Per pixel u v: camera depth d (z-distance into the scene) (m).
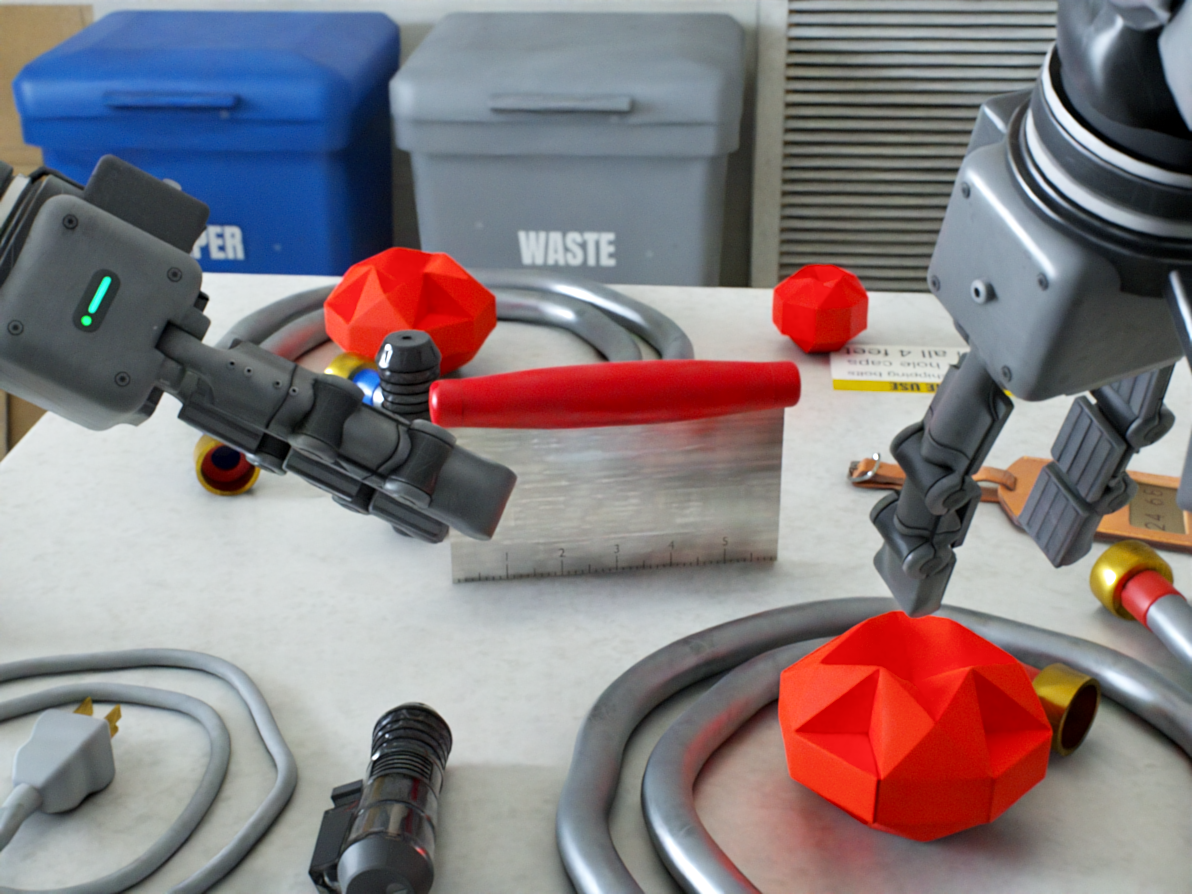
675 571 0.782
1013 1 2.423
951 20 2.435
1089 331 0.405
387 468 0.510
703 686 0.697
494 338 1.040
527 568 0.775
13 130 2.734
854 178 2.549
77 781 0.621
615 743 0.635
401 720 0.624
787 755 0.607
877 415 0.936
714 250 2.269
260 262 2.327
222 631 0.737
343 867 0.560
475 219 2.264
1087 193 0.389
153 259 0.486
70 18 2.667
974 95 2.487
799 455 0.891
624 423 0.738
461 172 2.232
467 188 2.243
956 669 0.604
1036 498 0.535
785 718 0.612
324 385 0.502
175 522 0.828
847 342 1.015
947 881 0.588
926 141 2.513
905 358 1.007
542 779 0.641
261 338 1.022
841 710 0.590
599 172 2.214
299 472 0.560
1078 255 0.392
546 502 0.762
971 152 0.450
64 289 0.476
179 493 0.856
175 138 2.230
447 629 0.738
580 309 1.034
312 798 0.632
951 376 0.461
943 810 0.574
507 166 2.222
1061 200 0.395
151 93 2.192
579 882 0.570
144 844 0.608
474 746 0.660
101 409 0.488
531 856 0.601
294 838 0.611
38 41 2.683
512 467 0.752
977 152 0.415
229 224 2.302
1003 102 0.439
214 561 0.793
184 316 0.492
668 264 2.271
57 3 2.668
